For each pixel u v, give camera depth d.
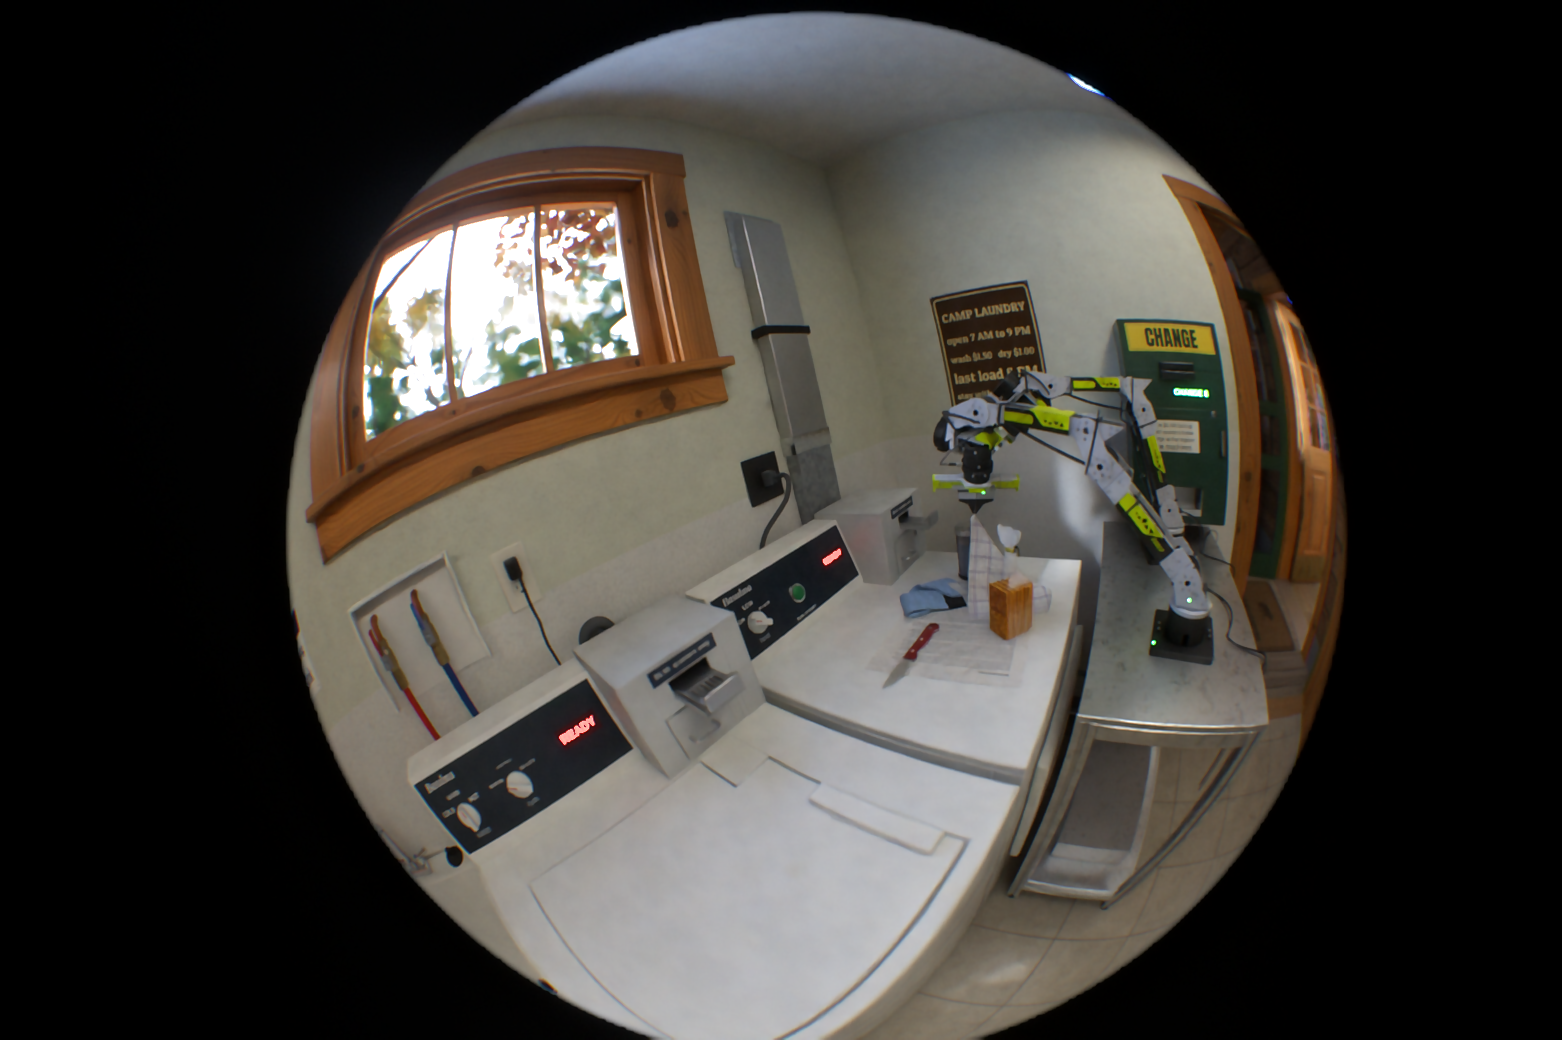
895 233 1.148
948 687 0.644
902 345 1.341
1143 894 0.477
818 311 1.171
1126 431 0.966
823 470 1.153
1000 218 0.911
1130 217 0.622
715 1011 0.155
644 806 0.491
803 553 0.971
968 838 0.367
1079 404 1.044
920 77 0.499
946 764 0.529
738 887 0.351
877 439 1.458
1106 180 0.590
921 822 0.393
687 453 0.860
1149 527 0.503
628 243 0.714
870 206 1.141
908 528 1.056
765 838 0.425
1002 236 0.942
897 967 0.217
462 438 0.472
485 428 0.504
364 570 0.328
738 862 0.390
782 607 0.891
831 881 0.349
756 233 0.883
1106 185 0.603
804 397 1.073
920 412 1.412
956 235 1.030
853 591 1.068
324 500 0.217
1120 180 0.551
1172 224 0.518
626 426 0.740
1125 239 0.684
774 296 0.958
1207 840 0.467
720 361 0.847
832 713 0.654
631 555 0.769
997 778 0.475
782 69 0.462
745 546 1.005
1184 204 0.408
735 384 0.948
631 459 0.756
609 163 0.534
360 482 0.306
